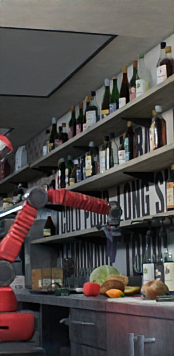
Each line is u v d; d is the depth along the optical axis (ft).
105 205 12.313
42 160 19.752
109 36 13.927
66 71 16.283
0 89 17.713
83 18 12.822
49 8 12.292
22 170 22.022
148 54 14.890
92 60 15.391
